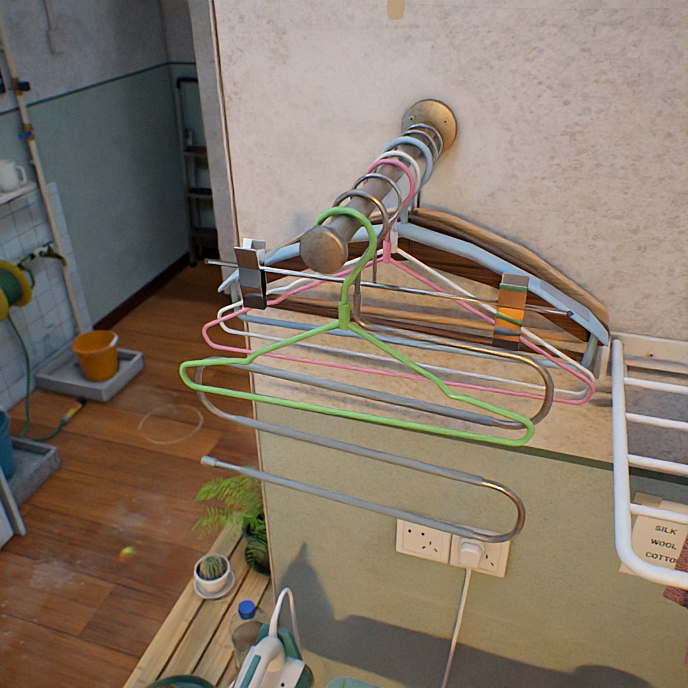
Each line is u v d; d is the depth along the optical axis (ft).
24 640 6.473
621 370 2.262
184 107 12.486
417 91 2.274
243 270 2.029
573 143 2.197
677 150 2.109
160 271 12.930
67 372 10.316
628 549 1.606
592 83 2.090
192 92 12.279
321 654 4.226
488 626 3.569
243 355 10.813
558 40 2.060
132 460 8.682
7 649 6.394
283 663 3.220
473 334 2.432
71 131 10.028
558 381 2.671
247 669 2.979
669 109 2.058
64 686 6.066
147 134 11.850
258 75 2.426
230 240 11.452
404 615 3.753
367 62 2.278
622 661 3.373
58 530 7.674
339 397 3.086
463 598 3.379
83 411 9.606
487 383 2.785
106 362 9.915
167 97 12.258
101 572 7.153
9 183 8.665
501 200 2.372
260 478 2.287
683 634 3.146
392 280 2.680
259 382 3.201
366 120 2.382
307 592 3.938
